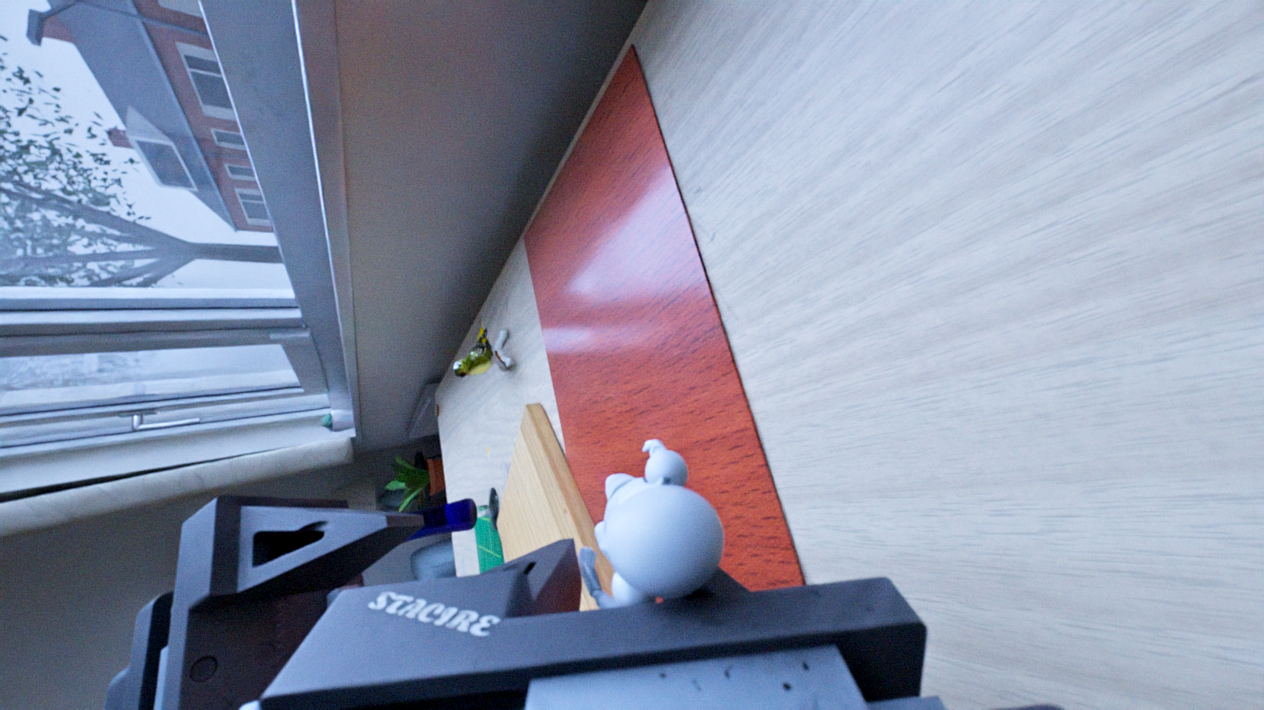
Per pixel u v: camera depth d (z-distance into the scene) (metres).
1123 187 0.103
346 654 0.057
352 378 0.935
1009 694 0.127
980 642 0.133
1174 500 0.099
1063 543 0.116
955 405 0.135
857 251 0.157
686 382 0.239
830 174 0.164
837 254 0.164
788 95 0.178
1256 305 0.089
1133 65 0.100
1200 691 0.098
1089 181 0.107
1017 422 0.122
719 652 0.053
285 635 0.149
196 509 1.856
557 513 0.371
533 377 0.455
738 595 0.059
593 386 0.334
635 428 0.287
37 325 0.696
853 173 0.157
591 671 0.053
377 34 0.310
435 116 0.388
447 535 2.314
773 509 0.194
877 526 0.157
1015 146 0.119
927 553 0.144
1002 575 0.127
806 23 0.169
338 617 0.063
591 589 0.099
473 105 0.386
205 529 0.130
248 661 0.123
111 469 1.381
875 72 0.148
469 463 0.756
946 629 0.140
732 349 0.213
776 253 0.187
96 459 1.372
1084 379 0.110
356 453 2.226
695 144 0.226
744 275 0.203
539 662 0.053
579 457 0.364
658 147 0.248
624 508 0.061
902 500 0.150
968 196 0.128
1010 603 0.126
